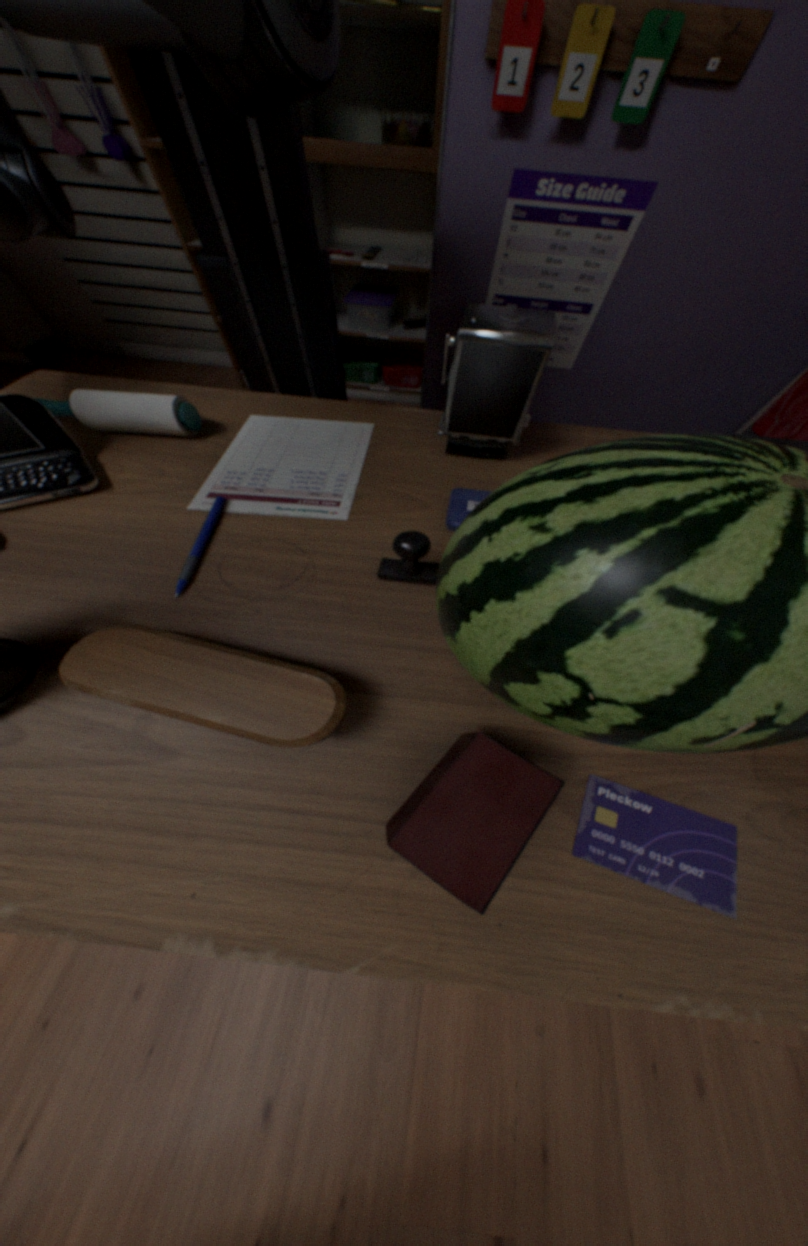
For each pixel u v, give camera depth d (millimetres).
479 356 300
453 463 400
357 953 169
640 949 175
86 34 341
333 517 338
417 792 195
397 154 1222
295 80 254
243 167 516
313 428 424
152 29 336
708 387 1122
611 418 1256
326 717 194
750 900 189
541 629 121
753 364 1047
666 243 829
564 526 119
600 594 109
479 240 859
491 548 138
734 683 103
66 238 499
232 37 234
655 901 186
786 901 189
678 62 612
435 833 158
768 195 746
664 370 1089
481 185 776
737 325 962
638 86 626
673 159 715
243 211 556
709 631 100
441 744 226
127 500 338
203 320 2048
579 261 875
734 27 578
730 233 803
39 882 178
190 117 470
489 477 389
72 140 1412
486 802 167
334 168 1454
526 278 916
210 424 419
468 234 851
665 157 714
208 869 184
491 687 165
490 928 177
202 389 465
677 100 652
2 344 1994
